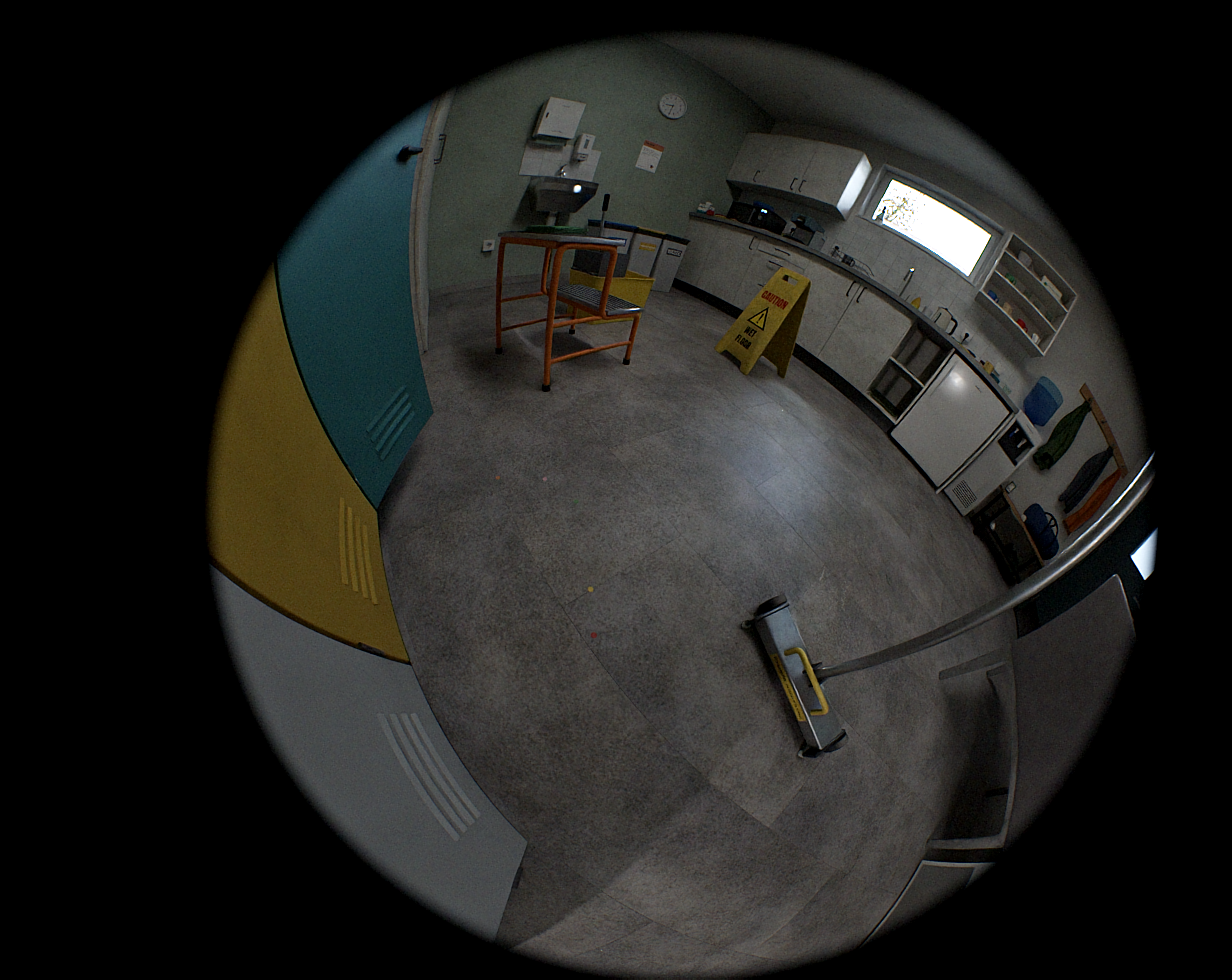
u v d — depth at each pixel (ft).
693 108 2.286
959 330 3.961
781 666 1.547
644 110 2.096
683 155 3.862
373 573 0.794
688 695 1.429
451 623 1.201
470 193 2.278
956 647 2.296
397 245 0.526
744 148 3.916
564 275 5.780
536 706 1.134
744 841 0.851
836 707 1.569
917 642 0.878
